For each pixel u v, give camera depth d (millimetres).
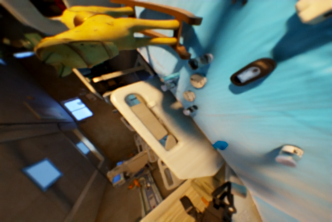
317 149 190
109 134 4430
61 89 4121
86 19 156
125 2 253
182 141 491
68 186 2015
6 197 1240
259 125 246
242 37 167
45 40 121
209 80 266
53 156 2231
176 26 188
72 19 180
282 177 294
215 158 538
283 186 314
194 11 193
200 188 1040
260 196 458
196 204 1193
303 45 130
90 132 4204
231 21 164
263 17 139
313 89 147
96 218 1825
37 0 1691
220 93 269
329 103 146
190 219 1135
